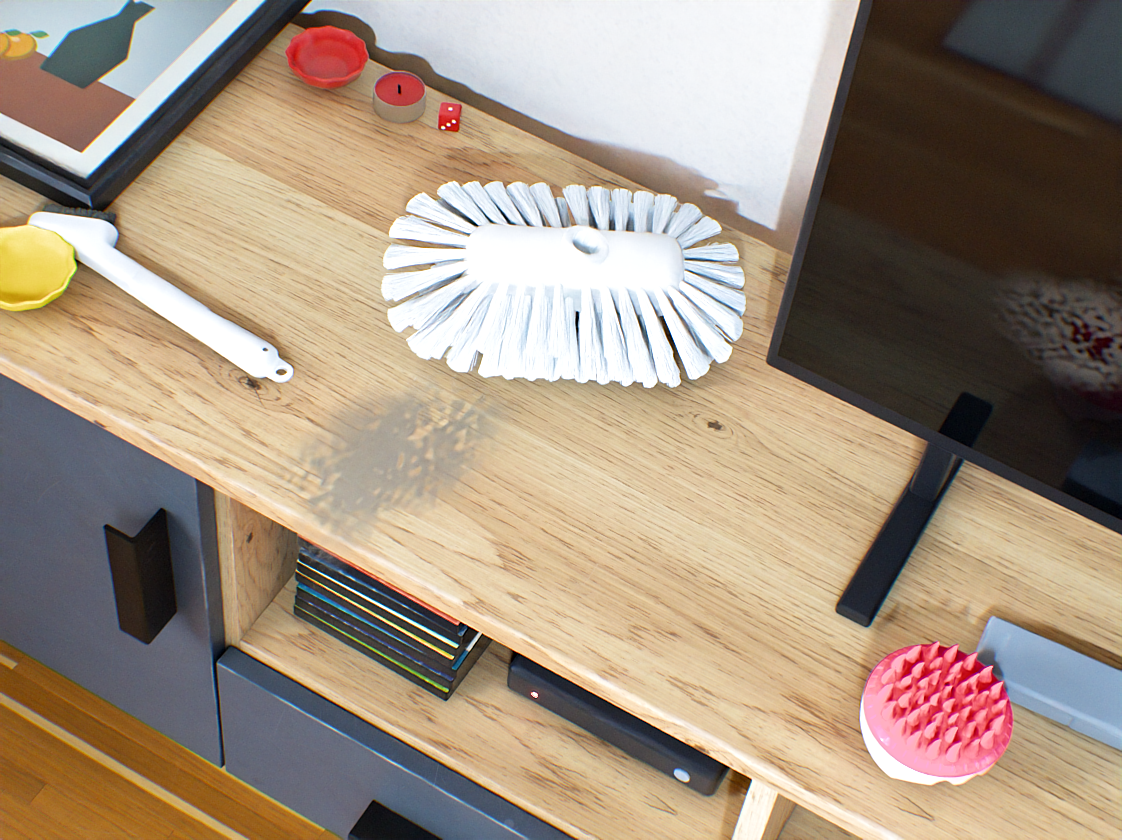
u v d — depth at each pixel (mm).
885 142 1104
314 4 1591
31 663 1800
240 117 1470
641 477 1298
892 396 1239
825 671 1219
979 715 1144
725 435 1325
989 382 1188
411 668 1454
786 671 1216
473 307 1288
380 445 1295
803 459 1318
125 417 1293
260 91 1488
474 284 1301
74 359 1319
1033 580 1273
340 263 1390
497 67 1532
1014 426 1202
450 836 1470
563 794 1421
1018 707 1214
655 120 1484
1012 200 1085
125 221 1397
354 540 1249
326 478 1276
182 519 1347
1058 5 987
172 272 1372
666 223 1366
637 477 1297
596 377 1346
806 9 1342
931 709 1149
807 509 1293
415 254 1310
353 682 1462
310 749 1493
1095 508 1216
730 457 1314
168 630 1479
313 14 1599
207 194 1420
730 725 1190
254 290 1368
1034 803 1175
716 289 1317
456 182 1447
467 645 1434
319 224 1411
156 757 1753
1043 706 1201
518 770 1429
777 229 1496
